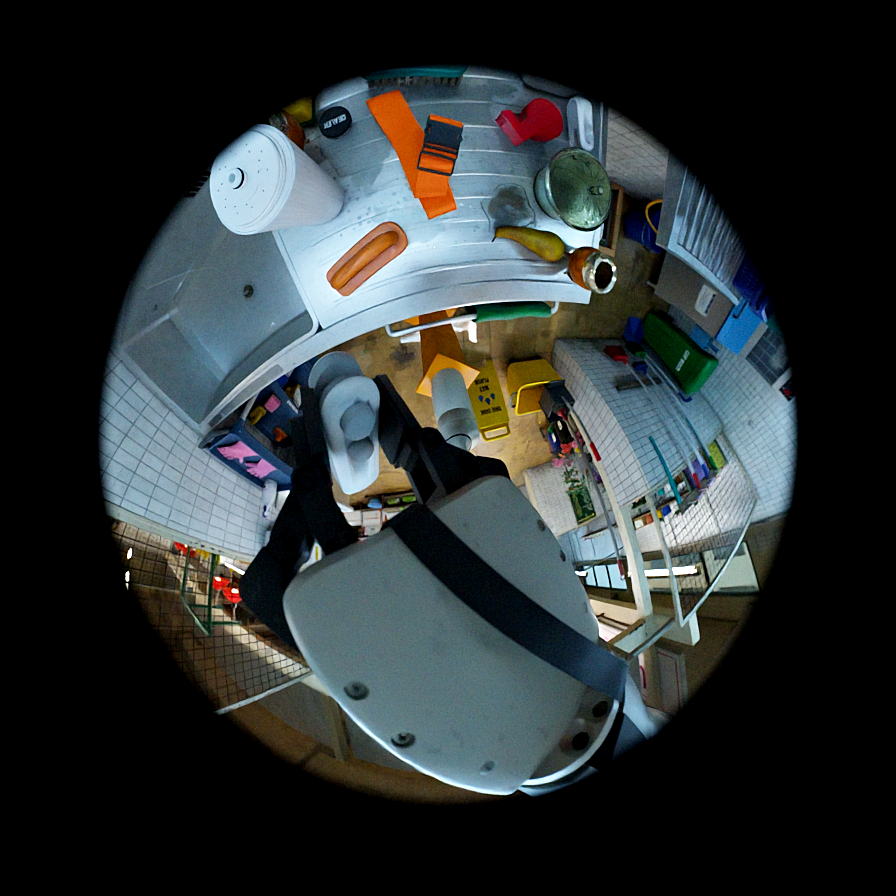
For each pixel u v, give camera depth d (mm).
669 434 711
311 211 91
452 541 51
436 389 490
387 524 52
